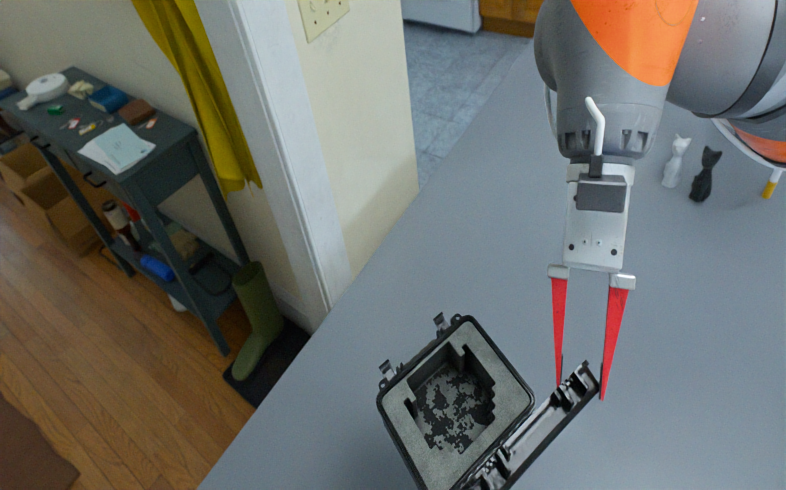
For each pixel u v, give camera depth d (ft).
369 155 4.581
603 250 1.617
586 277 3.637
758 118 1.910
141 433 6.207
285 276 6.328
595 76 1.521
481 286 3.726
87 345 7.280
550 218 4.088
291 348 6.632
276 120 3.421
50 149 6.176
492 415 2.247
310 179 3.876
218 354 6.788
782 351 3.095
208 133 4.357
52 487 5.932
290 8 3.362
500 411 2.233
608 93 1.507
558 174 4.434
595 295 3.523
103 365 6.996
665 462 2.768
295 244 4.296
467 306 3.622
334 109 3.991
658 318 3.338
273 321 6.514
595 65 1.517
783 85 1.764
